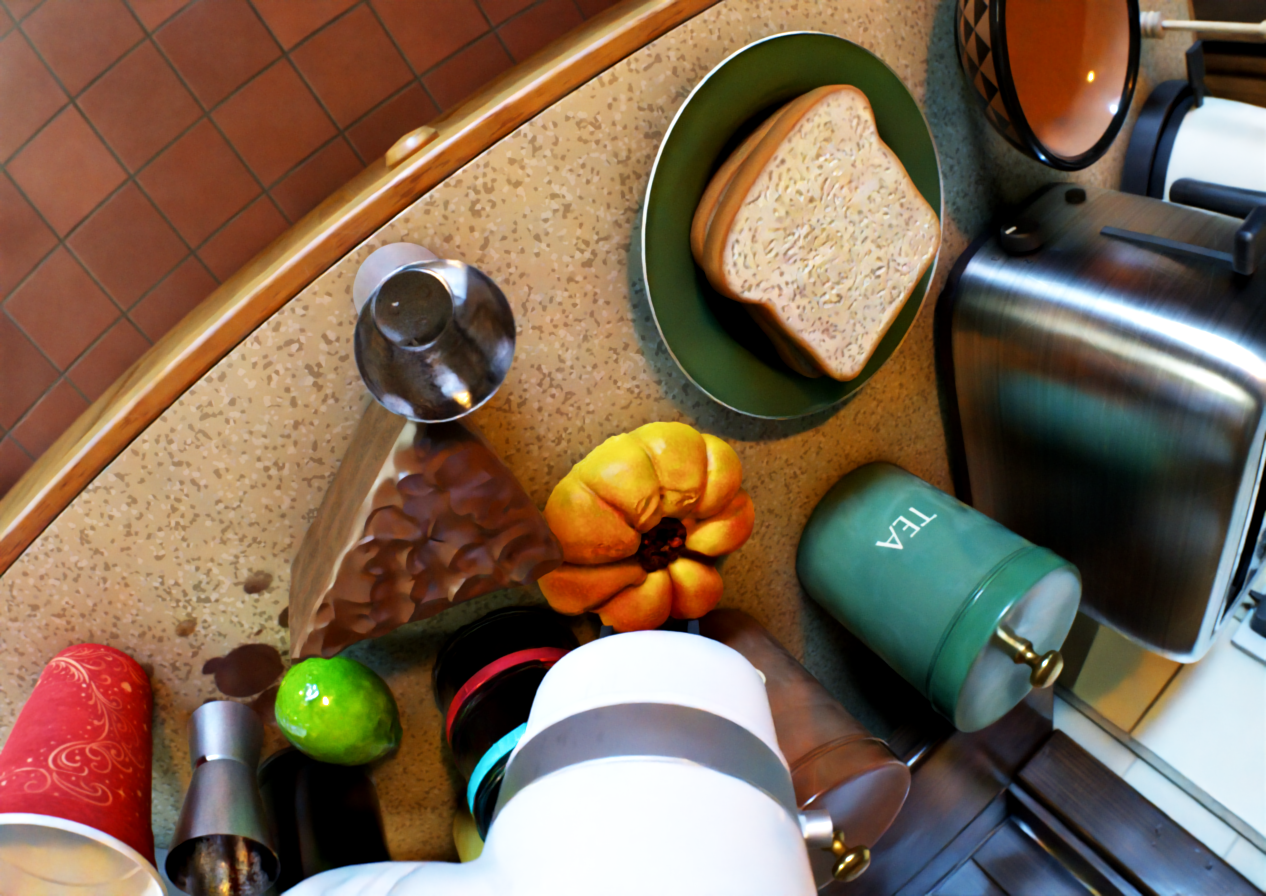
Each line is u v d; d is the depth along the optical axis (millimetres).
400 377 204
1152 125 397
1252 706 410
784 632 424
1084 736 488
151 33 790
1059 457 334
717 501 306
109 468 220
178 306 954
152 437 224
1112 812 420
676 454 294
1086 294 291
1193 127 380
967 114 336
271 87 900
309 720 248
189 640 257
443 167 237
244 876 229
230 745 255
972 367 362
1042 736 487
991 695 308
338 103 954
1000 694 314
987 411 370
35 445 911
